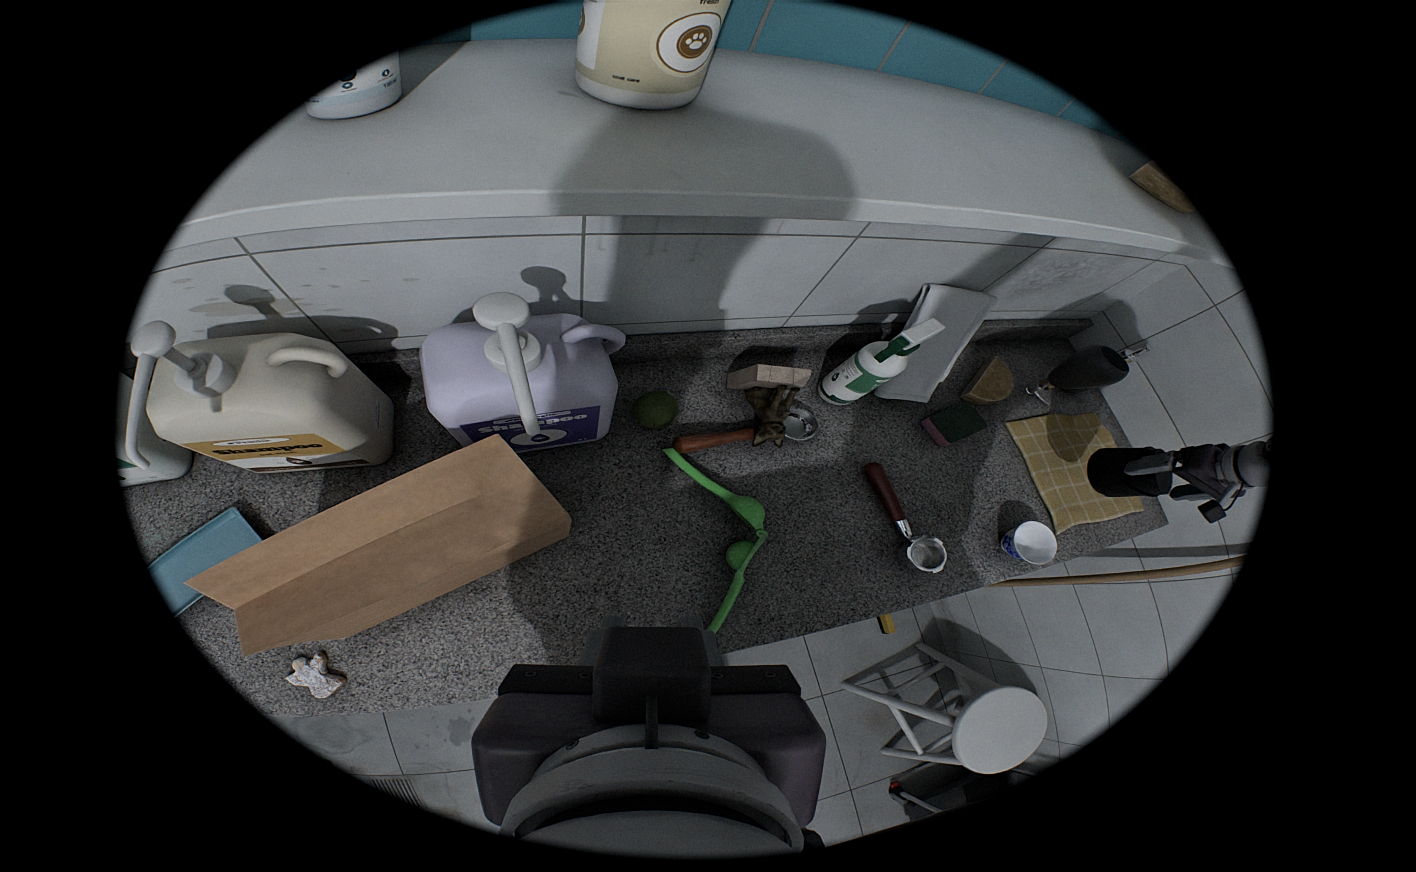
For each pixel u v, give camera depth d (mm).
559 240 462
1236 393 691
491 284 514
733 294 629
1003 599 1277
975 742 998
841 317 757
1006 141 299
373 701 487
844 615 642
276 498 560
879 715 1393
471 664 529
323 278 442
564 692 143
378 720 1130
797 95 264
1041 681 1155
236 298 435
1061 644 1098
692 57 198
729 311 674
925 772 1329
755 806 89
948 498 755
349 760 1052
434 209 184
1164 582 848
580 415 539
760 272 586
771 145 232
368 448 543
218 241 351
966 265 645
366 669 502
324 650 500
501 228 429
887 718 1392
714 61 267
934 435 790
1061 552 755
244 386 393
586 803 91
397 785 1049
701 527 657
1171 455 551
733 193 209
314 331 529
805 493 709
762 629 614
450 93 207
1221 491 508
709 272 567
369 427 536
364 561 387
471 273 488
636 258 515
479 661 533
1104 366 725
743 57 278
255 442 443
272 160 169
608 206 203
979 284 712
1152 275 761
